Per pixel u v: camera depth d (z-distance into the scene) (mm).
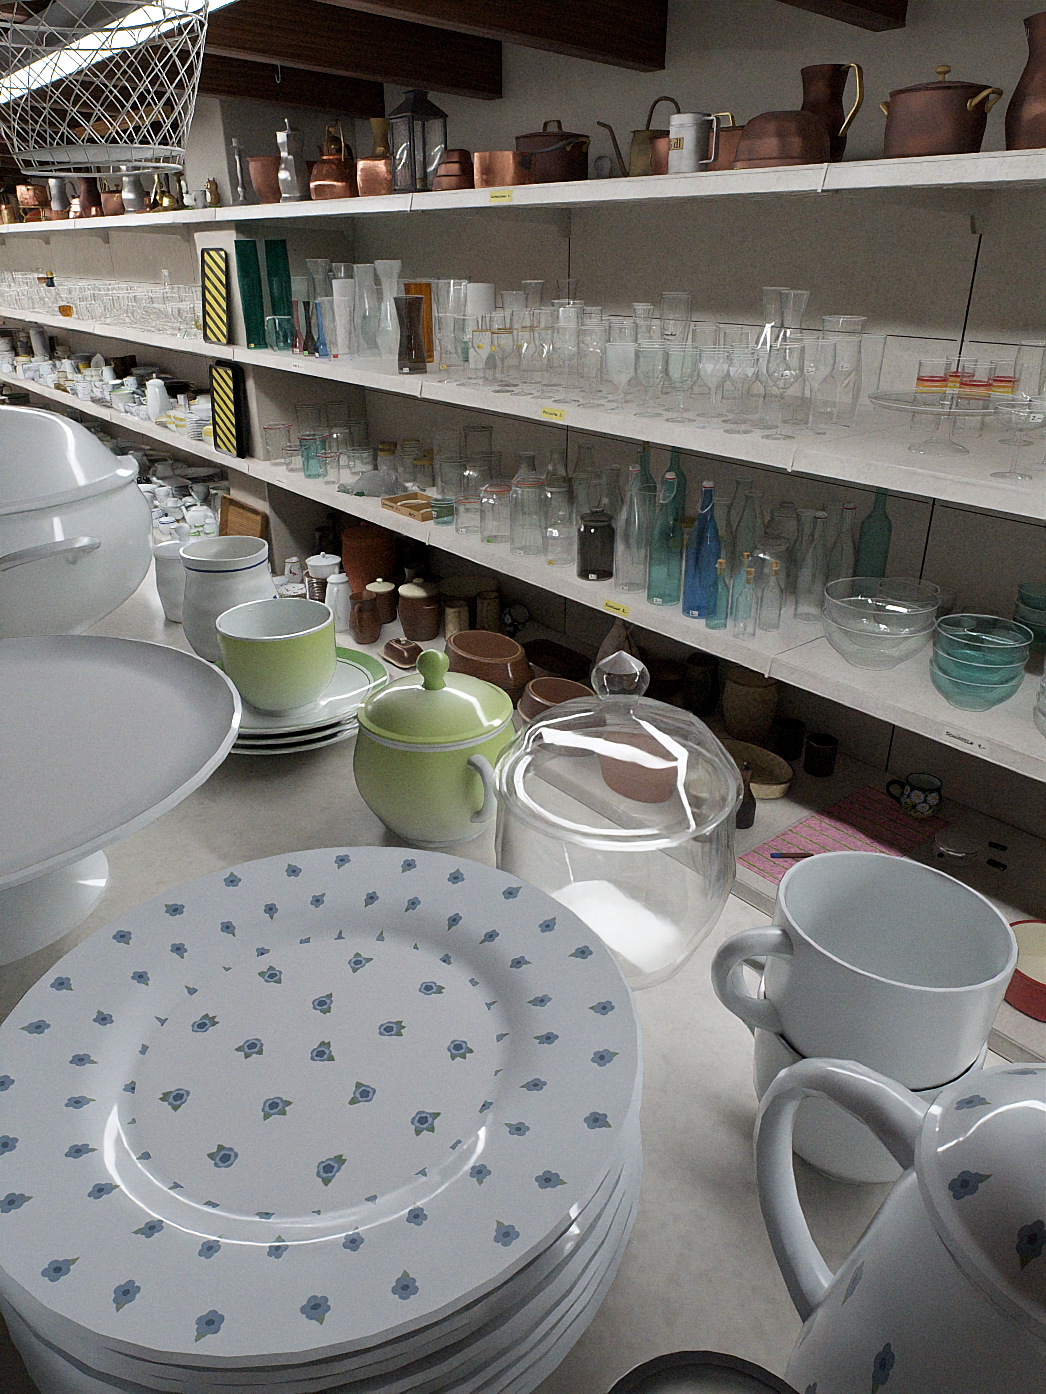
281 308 3850
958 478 1663
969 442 1934
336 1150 284
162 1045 322
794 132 1815
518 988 337
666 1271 315
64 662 563
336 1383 229
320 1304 232
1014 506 1596
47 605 647
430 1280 237
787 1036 320
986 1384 168
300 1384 228
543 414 2450
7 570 620
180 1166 279
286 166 3183
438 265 3541
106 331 4874
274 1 2609
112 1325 227
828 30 2239
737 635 2209
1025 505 1583
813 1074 234
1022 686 1947
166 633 834
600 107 2821
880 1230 201
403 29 2850
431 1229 252
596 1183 260
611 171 2857
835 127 1965
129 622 859
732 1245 323
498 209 2798
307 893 383
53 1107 289
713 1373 136
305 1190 272
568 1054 306
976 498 1642
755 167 1849
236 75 3262
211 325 3949
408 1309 230
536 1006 327
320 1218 262
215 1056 317
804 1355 224
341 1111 297
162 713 501
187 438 4496
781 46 2339
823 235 2336
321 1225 258
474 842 541
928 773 2528
